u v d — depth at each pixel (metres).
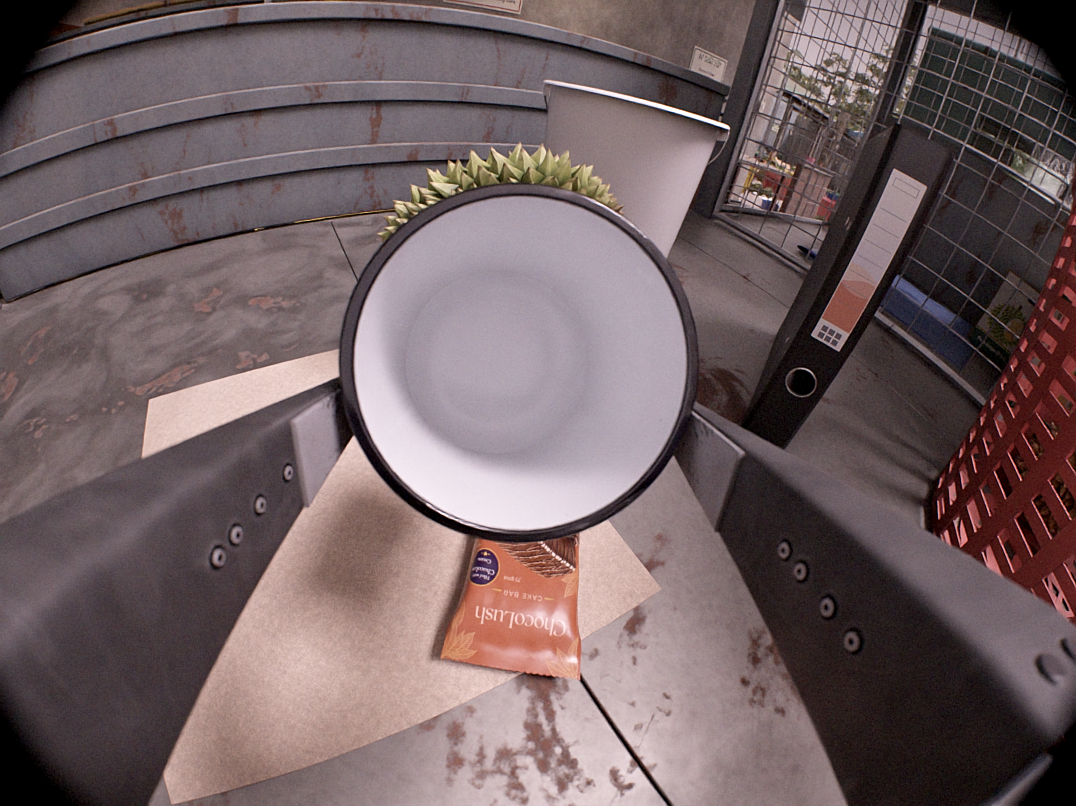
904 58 1.009
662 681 0.230
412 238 0.085
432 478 0.108
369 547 0.262
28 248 0.355
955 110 1.061
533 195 0.087
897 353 0.694
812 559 0.054
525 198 0.088
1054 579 0.307
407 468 0.098
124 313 0.397
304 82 0.486
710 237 0.935
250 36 0.392
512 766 0.184
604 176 0.505
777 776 0.184
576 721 0.207
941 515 0.355
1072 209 0.197
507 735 0.197
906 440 0.472
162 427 0.290
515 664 0.211
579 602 0.260
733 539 0.078
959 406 0.599
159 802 0.116
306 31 0.432
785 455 0.075
